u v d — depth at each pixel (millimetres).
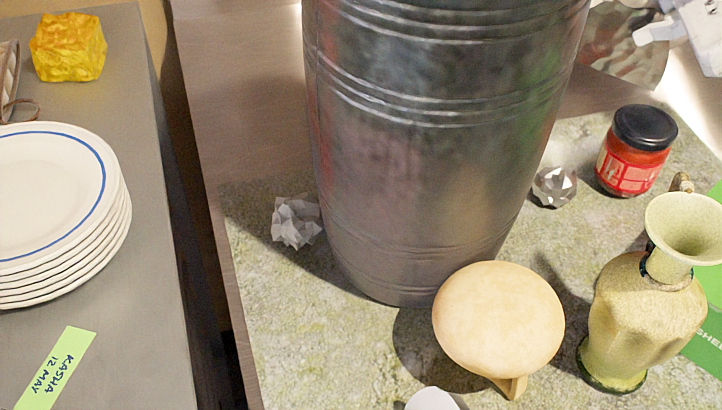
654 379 565
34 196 545
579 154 745
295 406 542
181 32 888
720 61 632
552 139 760
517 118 425
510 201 500
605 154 676
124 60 746
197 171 1142
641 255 498
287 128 767
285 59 853
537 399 551
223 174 717
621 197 703
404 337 586
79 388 487
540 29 381
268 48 868
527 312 488
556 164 733
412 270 540
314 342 581
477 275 515
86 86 715
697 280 496
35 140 576
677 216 458
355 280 599
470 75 388
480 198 474
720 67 637
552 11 376
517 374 487
